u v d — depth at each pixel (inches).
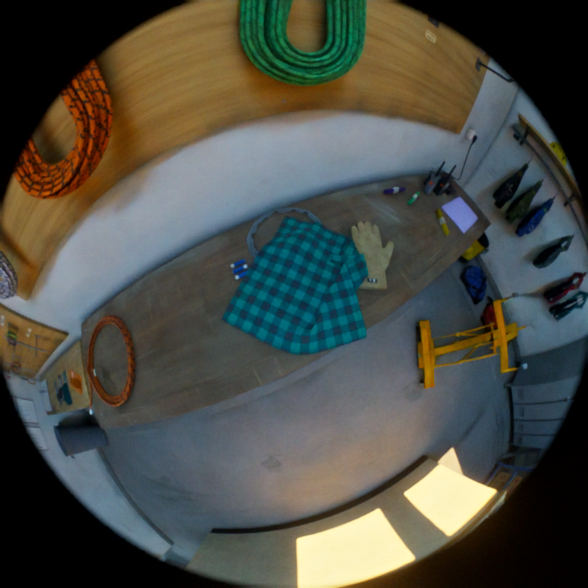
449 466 24.43
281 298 18.03
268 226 21.52
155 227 15.71
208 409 37.34
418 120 15.24
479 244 41.22
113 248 13.71
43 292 7.48
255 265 19.26
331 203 23.06
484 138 19.44
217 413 37.08
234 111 9.40
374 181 26.59
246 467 31.15
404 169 26.05
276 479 29.82
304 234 19.45
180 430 34.08
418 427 33.63
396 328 45.06
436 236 21.50
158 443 31.12
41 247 4.89
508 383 32.05
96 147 3.94
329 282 18.63
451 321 44.97
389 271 19.24
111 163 6.90
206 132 10.44
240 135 12.22
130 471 22.62
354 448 33.23
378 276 18.27
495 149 21.74
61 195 3.77
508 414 25.41
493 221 38.73
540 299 22.28
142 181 10.70
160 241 17.69
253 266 19.16
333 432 35.45
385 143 18.94
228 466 30.89
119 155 6.93
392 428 34.59
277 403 38.65
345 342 16.46
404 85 9.12
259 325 17.04
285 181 19.82
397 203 23.63
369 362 42.02
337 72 6.58
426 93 9.75
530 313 28.18
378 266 18.72
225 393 14.67
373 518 14.84
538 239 19.23
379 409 37.12
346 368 41.69
